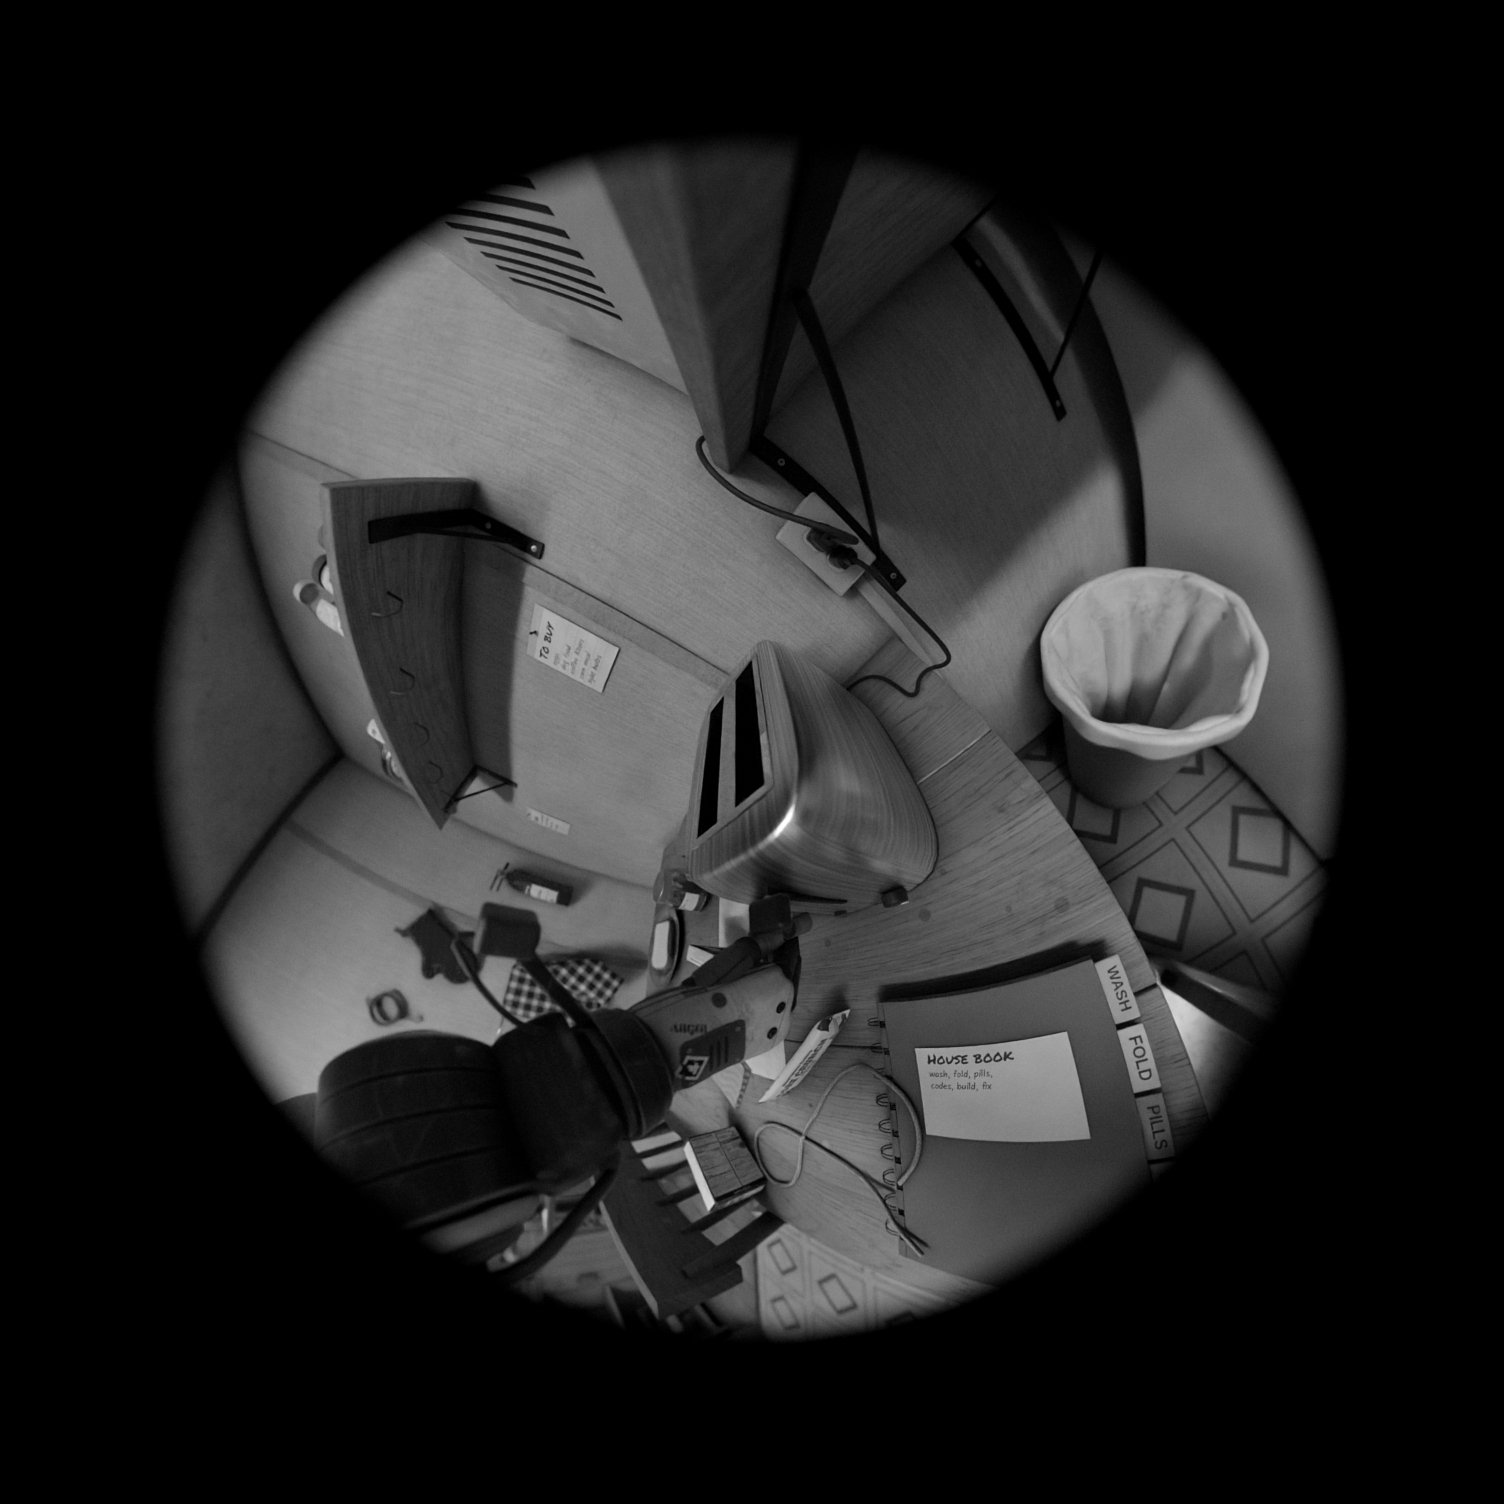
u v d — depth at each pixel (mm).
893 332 111
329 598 183
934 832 203
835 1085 145
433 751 350
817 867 142
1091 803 416
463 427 132
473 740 492
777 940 162
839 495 256
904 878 176
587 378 140
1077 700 251
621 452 208
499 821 764
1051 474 181
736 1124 170
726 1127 174
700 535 288
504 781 595
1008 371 106
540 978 72
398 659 205
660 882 458
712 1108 206
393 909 431
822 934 261
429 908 518
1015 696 475
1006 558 284
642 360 112
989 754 199
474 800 673
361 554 97
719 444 148
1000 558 286
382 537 109
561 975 650
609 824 749
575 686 423
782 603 354
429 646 257
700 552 302
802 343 82
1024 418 142
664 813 706
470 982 487
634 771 583
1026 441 162
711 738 297
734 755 211
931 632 233
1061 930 97
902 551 299
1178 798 219
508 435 160
